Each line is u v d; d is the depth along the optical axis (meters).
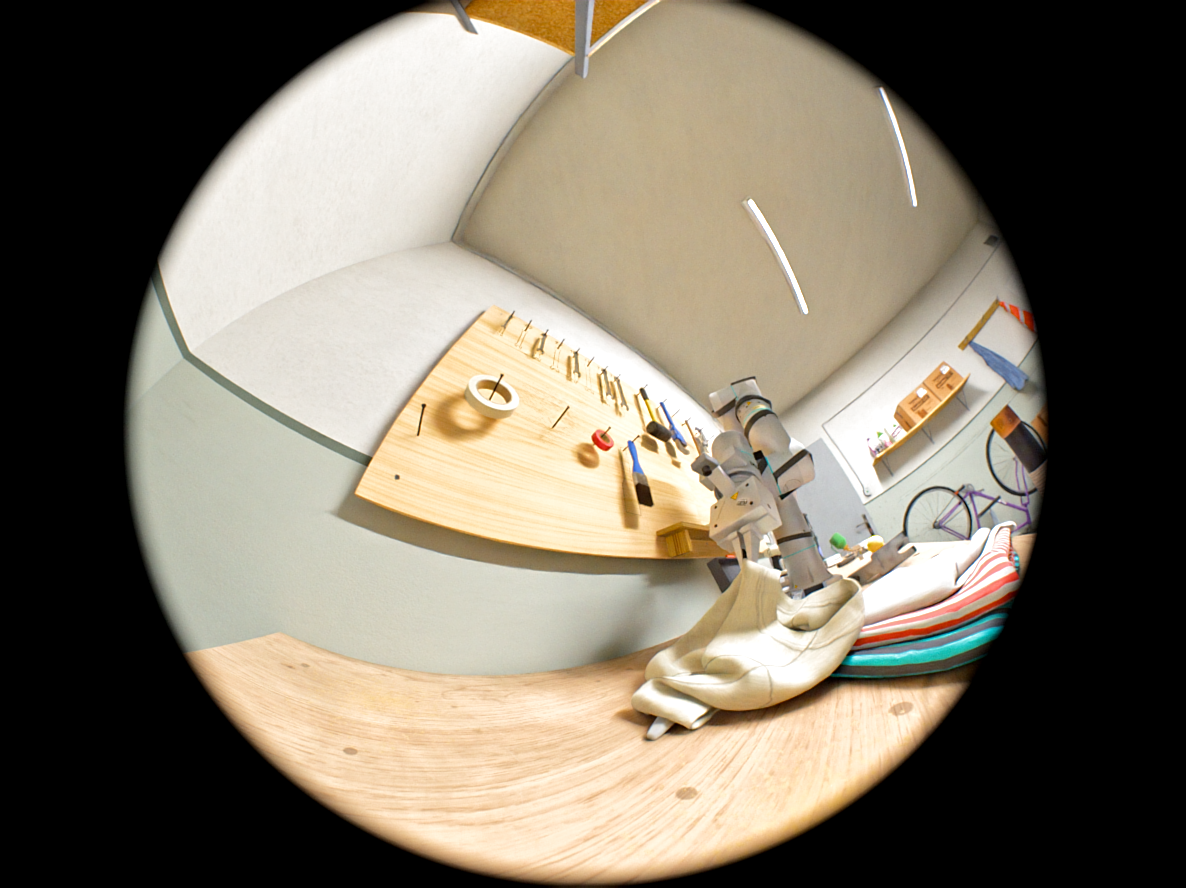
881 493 1.164
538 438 0.513
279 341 0.211
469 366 0.504
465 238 1.109
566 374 0.765
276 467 0.159
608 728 0.093
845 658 0.059
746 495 0.294
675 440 0.908
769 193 0.801
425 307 0.565
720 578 0.354
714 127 0.541
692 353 1.893
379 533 0.237
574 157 0.786
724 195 0.895
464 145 0.444
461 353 0.511
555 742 0.075
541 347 0.714
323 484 0.209
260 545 0.100
